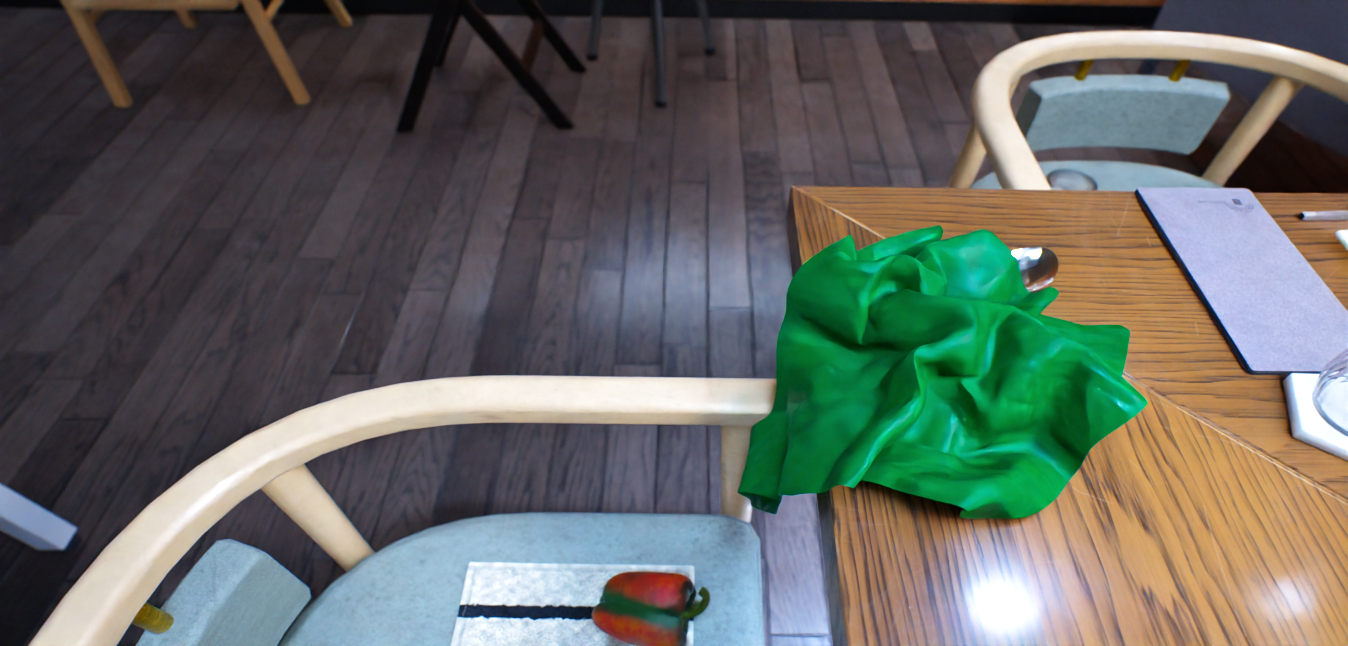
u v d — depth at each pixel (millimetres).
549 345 1539
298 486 655
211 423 1400
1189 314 613
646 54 2339
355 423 633
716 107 2139
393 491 1311
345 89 2183
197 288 1634
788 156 1985
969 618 444
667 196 1866
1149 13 2492
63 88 2165
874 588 456
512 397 650
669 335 1562
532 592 751
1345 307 621
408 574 765
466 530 802
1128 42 1101
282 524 1266
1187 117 1166
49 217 1786
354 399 646
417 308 1603
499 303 1616
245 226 1773
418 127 2056
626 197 1862
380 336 1549
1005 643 434
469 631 724
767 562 1233
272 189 1868
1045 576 462
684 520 816
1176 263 654
